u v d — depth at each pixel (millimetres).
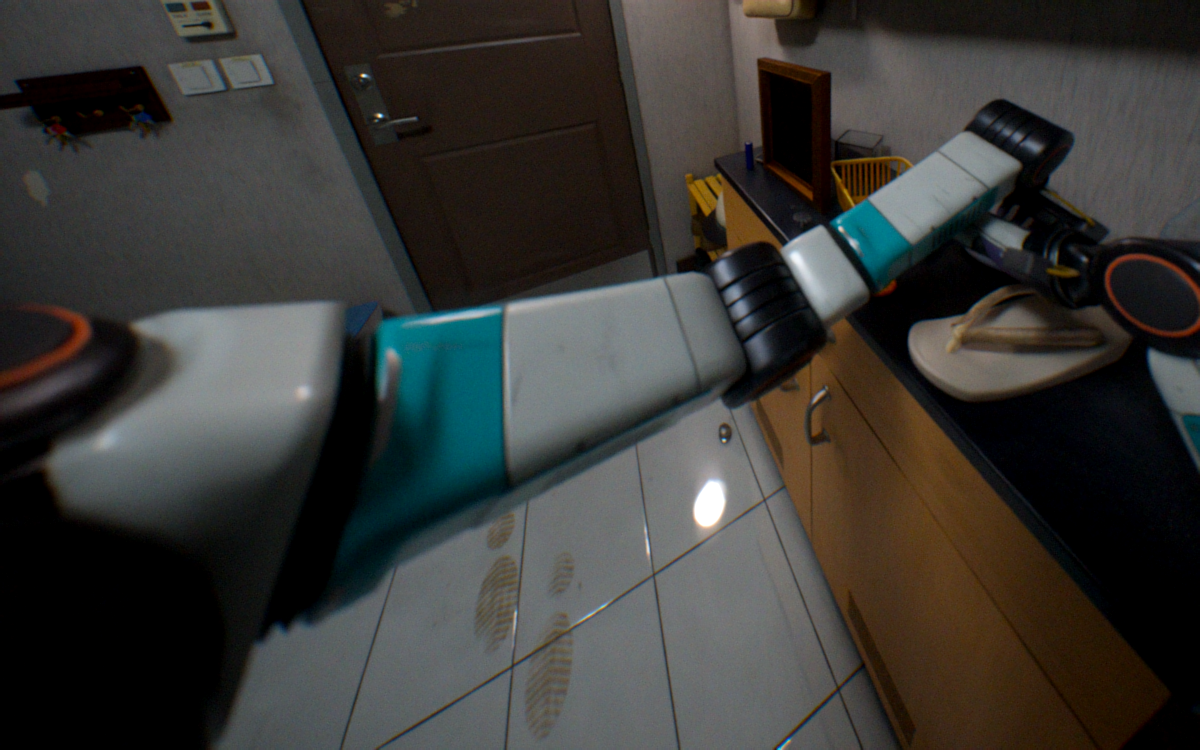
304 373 108
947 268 469
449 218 1202
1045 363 320
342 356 127
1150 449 269
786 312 256
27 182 789
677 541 817
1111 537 227
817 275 287
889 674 520
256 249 1004
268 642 690
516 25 1151
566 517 871
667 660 656
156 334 114
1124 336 321
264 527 87
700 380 195
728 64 1504
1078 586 221
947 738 405
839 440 535
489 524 865
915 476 379
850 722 577
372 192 1084
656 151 1461
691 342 208
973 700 351
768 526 829
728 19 1455
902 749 548
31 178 791
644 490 913
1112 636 215
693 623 698
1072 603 237
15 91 753
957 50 578
